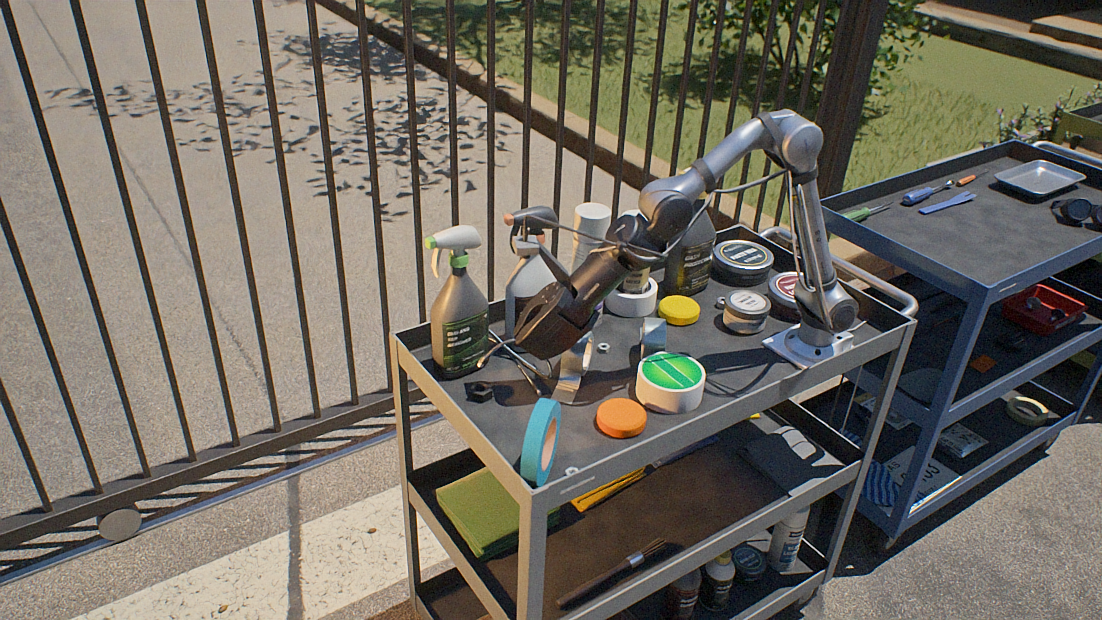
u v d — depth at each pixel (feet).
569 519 5.398
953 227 6.655
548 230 12.161
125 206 5.802
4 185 12.784
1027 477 8.127
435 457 8.072
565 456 4.264
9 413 6.037
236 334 9.683
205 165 13.676
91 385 8.808
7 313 9.880
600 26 7.316
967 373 6.904
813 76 16.031
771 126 4.123
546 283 4.810
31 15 21.072
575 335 4.401
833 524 7.522
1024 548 7.362
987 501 7.834
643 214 4.253
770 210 12.143
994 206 7.019
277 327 9.832
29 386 8.758
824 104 9.574
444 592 6.236
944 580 7.033
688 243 5.364
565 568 5.064
